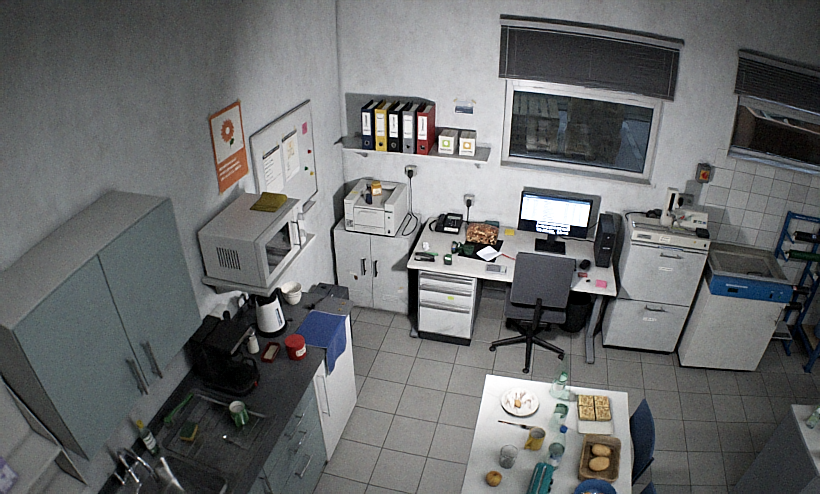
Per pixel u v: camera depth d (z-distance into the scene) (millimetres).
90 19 1454
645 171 3662
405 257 3999
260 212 2497
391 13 3518
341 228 4065
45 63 1301
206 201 2432
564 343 3960
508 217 4084
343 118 4039
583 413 2377
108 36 1572
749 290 3059
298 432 2443
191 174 2278
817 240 3104
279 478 2248
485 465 2173
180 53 2029
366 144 3768
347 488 2836
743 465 2676
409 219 4190
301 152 3394
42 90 1318
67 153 1497
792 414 1995
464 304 3735
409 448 3113
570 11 3173
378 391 3557
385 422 3306
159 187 2058
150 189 2000
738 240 3583
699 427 3054
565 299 3351
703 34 2941
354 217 3936
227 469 1953
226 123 2494
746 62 2892
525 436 2311
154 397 2130
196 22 2086
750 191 3364
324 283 3825
